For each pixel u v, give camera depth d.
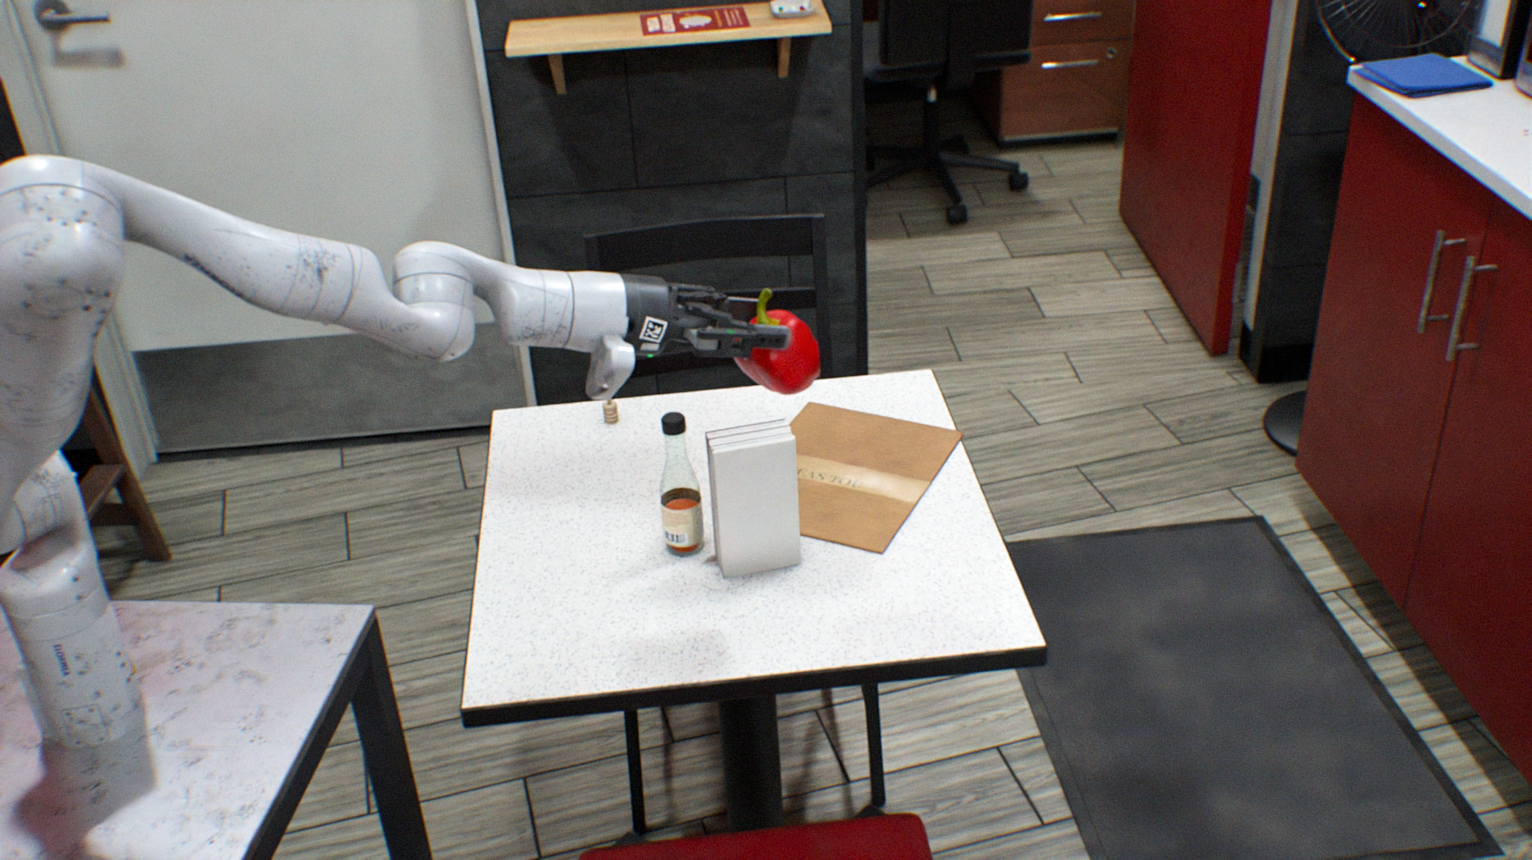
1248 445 3.227
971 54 4.055
